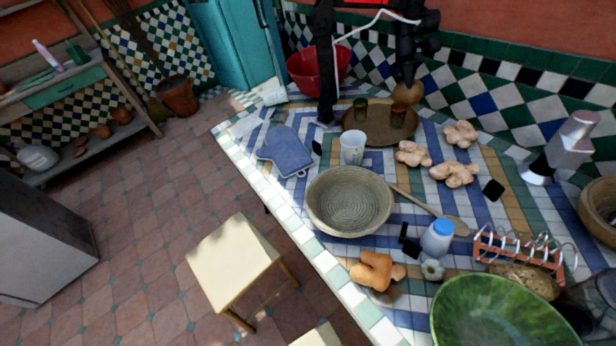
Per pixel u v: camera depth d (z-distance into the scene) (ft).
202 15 7.806
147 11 7.754
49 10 6.658
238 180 6.441
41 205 5.306
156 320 4.596
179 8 8.141
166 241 5.710
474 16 2.314
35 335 4.958
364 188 2.484
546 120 2.274
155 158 7.920
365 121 3.151
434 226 1.785
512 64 2.257
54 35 6.967
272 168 3.005
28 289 5.022
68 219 5.833
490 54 2.355
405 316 1.761
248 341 4.034
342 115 3.235
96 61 6.510
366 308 1.847
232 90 9.674
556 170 2.187
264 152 3.116
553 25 1.924
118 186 7.432
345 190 2.523
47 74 6.777
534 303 1.461
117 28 7.589
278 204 2.641
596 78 1.877
